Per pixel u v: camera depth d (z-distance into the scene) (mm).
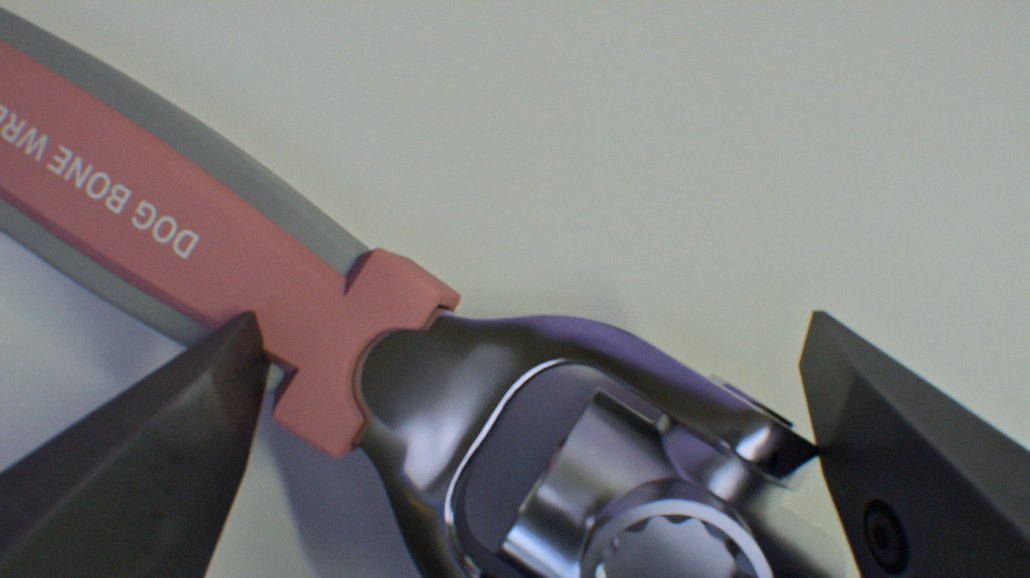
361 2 136
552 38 131
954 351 119
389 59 134
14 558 60
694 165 126
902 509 77
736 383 123
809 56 125
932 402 77
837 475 90
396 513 103
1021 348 118
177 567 83
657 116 128
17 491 67
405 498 103
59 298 139
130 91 111
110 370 136
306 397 101
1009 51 121
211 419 87
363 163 133
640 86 128
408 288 101
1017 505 63
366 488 129
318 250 106
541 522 91
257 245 104
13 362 139
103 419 77
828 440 92
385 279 101
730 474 92
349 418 101
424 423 103
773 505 95
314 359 102
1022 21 122
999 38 122
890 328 120
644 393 96
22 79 110
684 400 94
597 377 126
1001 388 118
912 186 122
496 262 129
